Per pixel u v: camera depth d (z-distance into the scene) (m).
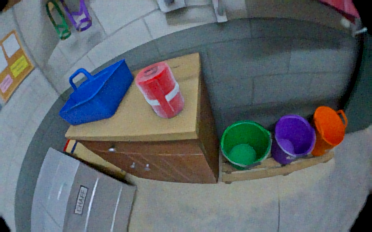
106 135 0.377
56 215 0.332
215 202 0.817
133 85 0.544
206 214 0.771
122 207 0.824
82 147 0.856
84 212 0.499
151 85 0.249
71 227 0.349
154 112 0.365
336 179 0.373
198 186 0.953
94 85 0.474
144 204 0.966
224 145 0.777
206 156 0.480
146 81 0.247
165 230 0.754
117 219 0.724
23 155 0.448
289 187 0.637
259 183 0.781
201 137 0.407
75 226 0.380
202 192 0.908
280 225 0.471
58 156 0.638
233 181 0.794
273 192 0.681
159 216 0.856
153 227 0.791
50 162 0.605
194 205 0.852
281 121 0.691
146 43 0.550
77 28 0.400
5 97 0.288
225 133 0.790
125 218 0.804
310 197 0.471
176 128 0.299
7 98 0.313
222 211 0.748
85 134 0.436
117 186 0.851
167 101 0.286
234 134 0.861
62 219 0.326
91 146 0.587
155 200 0.971
